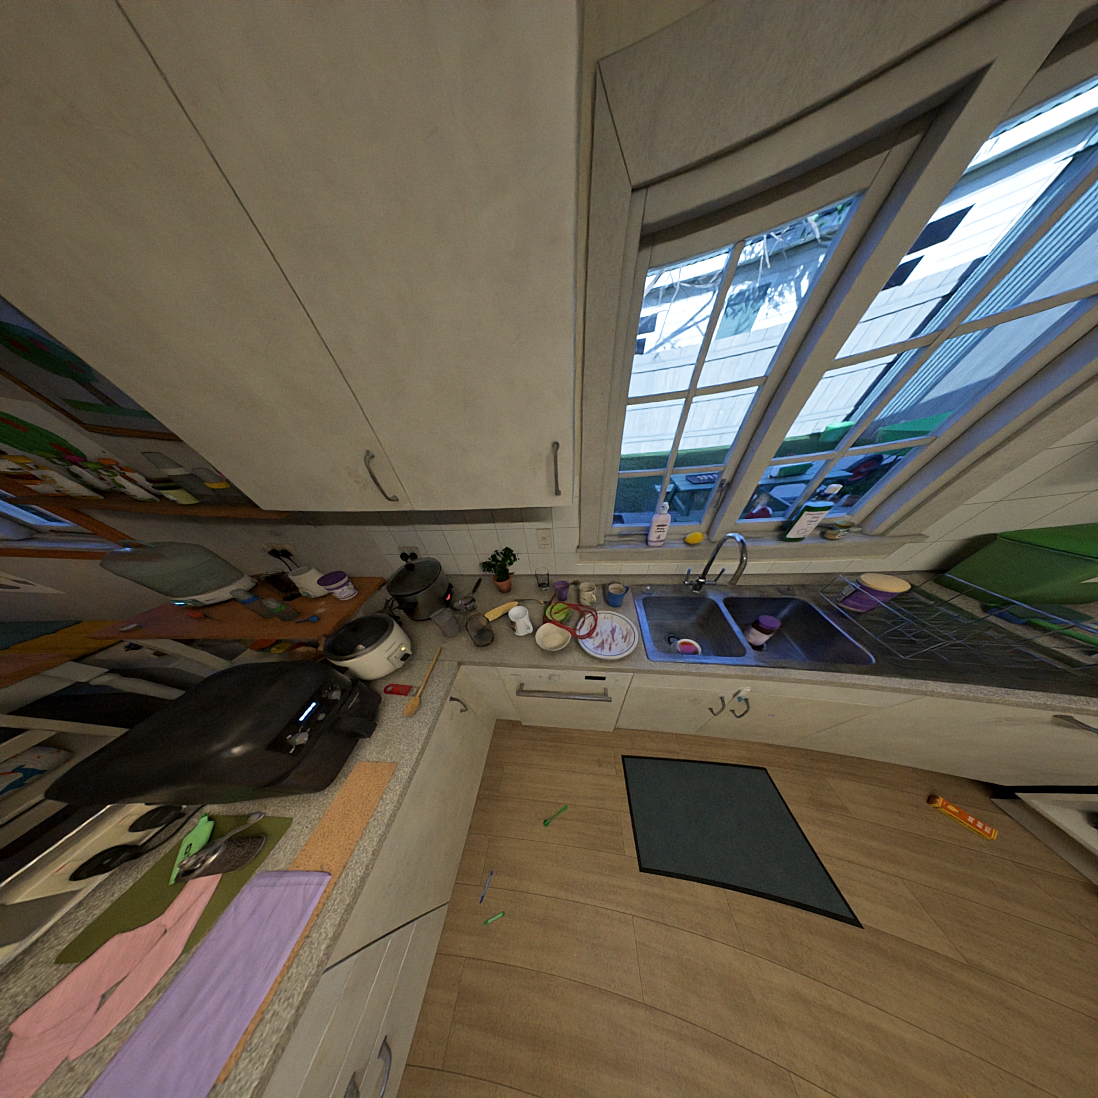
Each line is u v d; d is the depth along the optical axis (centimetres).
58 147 52.4
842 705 100.0
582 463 97.3
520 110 42.2
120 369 69.7
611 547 122.1
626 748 152.1
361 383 62.8
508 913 112.9
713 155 60.3
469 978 105.2
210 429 75.3
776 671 89.0
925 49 57.9
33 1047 56.9
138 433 110.9
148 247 56.3
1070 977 110.2
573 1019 99.0
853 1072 96.2
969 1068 98.8
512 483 75.3
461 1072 96.6
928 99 60.3
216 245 54.1
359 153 45.8
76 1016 57.7
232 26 43.7
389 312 54.6
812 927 109.9
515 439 67.0
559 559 132.8
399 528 128.1
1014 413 87.5
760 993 101.6
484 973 105.4
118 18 45.5
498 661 99.9
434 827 91.8
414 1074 97.7
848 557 119.5
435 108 43.1
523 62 40.9
